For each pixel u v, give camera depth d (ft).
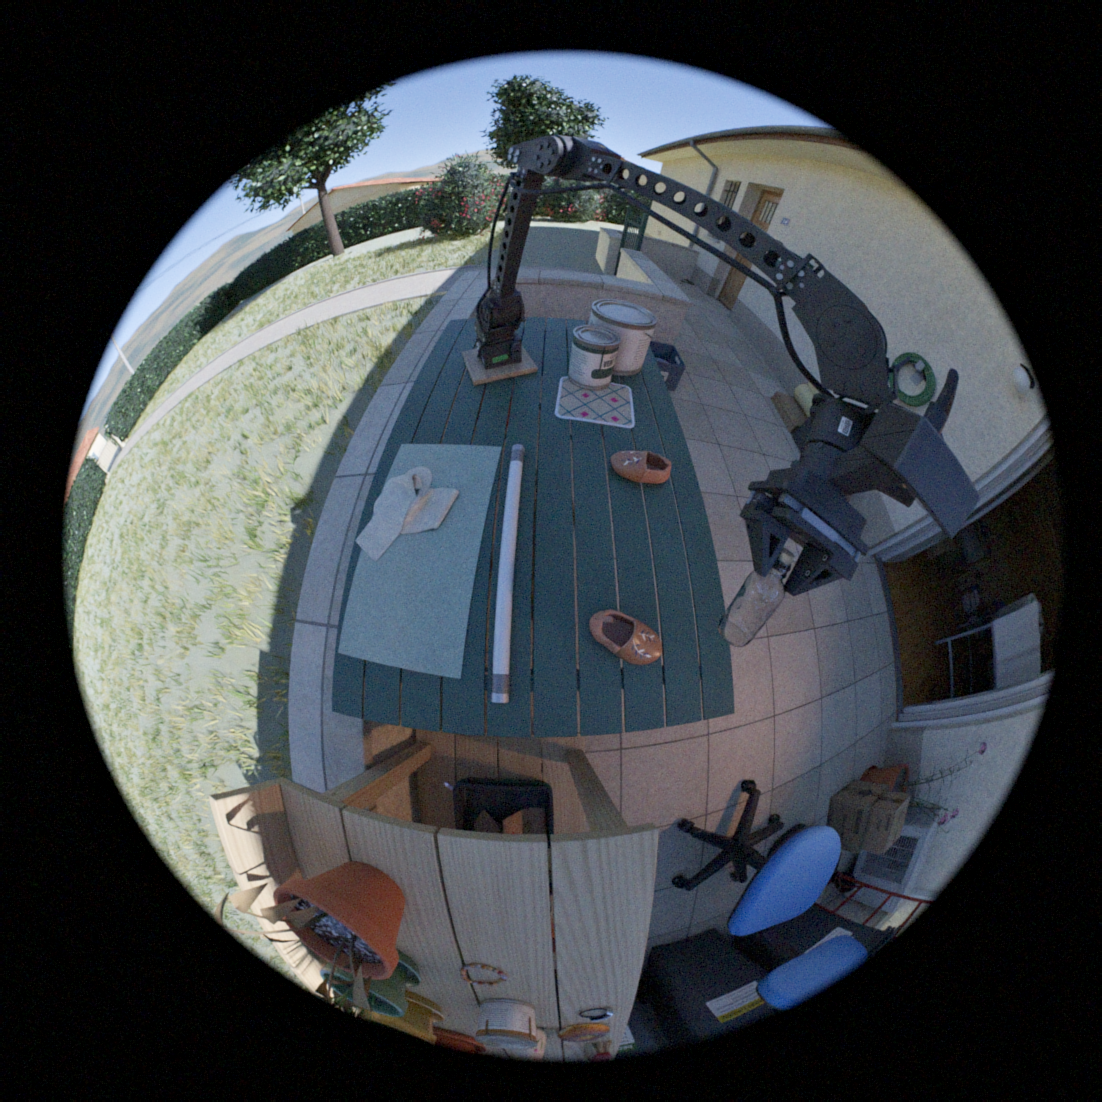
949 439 2.013
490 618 1.393
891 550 4.380
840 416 0.491
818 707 3.495
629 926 0.528
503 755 2.266
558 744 2.353
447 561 1.468
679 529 1.683
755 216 5.150
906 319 1.925
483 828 1.789
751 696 3.549
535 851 0.683
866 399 0.377
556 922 0.536
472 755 2.232
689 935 1.779
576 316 5.044
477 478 1.673
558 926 0.526
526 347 2.276
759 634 3.920
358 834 0.598
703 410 5.729
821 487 0.522
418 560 1.454
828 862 1.144
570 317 5.068
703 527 1.709
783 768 3.099
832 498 0.519
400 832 0.643
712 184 5.382
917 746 2.195
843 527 0.514
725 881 2.297
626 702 1.300
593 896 0.605
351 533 1.917
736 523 4.634
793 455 5.666
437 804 1.989
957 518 0.179
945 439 2.122
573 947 0.466
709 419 5.629
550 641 1.381
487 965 0.365
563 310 4.902
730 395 6.188
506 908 0.555
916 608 4.547
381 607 1.339
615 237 7.608
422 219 10.299
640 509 1.706
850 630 4.086
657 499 1.747
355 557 1.427
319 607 1.680
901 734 2.772
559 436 1.863
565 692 1.297
